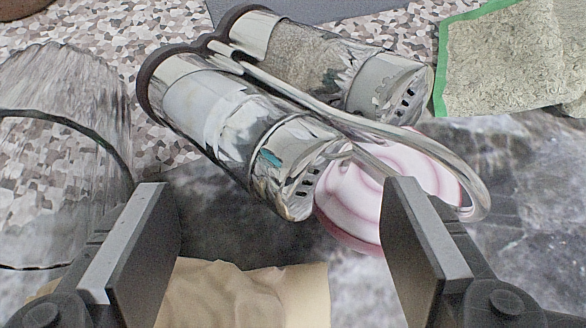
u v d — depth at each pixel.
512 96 0.213
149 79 0.185
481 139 0.224
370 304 0.176
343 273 0.182
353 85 0.149
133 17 0.264
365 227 0.150
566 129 0.231
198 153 0.212
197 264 0.130
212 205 0.196
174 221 0.098
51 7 0.266
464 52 0.243
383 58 0.147
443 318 0.065
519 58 0.217
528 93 0.209
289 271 0.151
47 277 0.174
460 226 0.081
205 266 0.130
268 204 0.132
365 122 0.129
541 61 0.208
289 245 0.188
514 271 0.186
